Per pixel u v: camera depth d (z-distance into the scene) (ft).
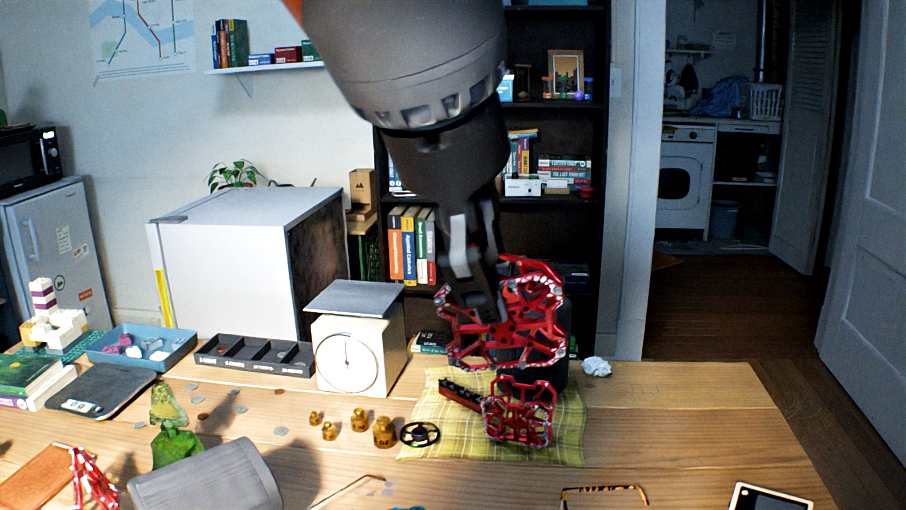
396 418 2.818
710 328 8.810
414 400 2.972
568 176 6.797
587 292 6.774
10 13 7.740
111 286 9.036
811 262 10.570
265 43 7.383
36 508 2.040
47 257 7.360
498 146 1.103
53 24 7.703
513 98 6.256
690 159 12.393
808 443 5.832
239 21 7.049
